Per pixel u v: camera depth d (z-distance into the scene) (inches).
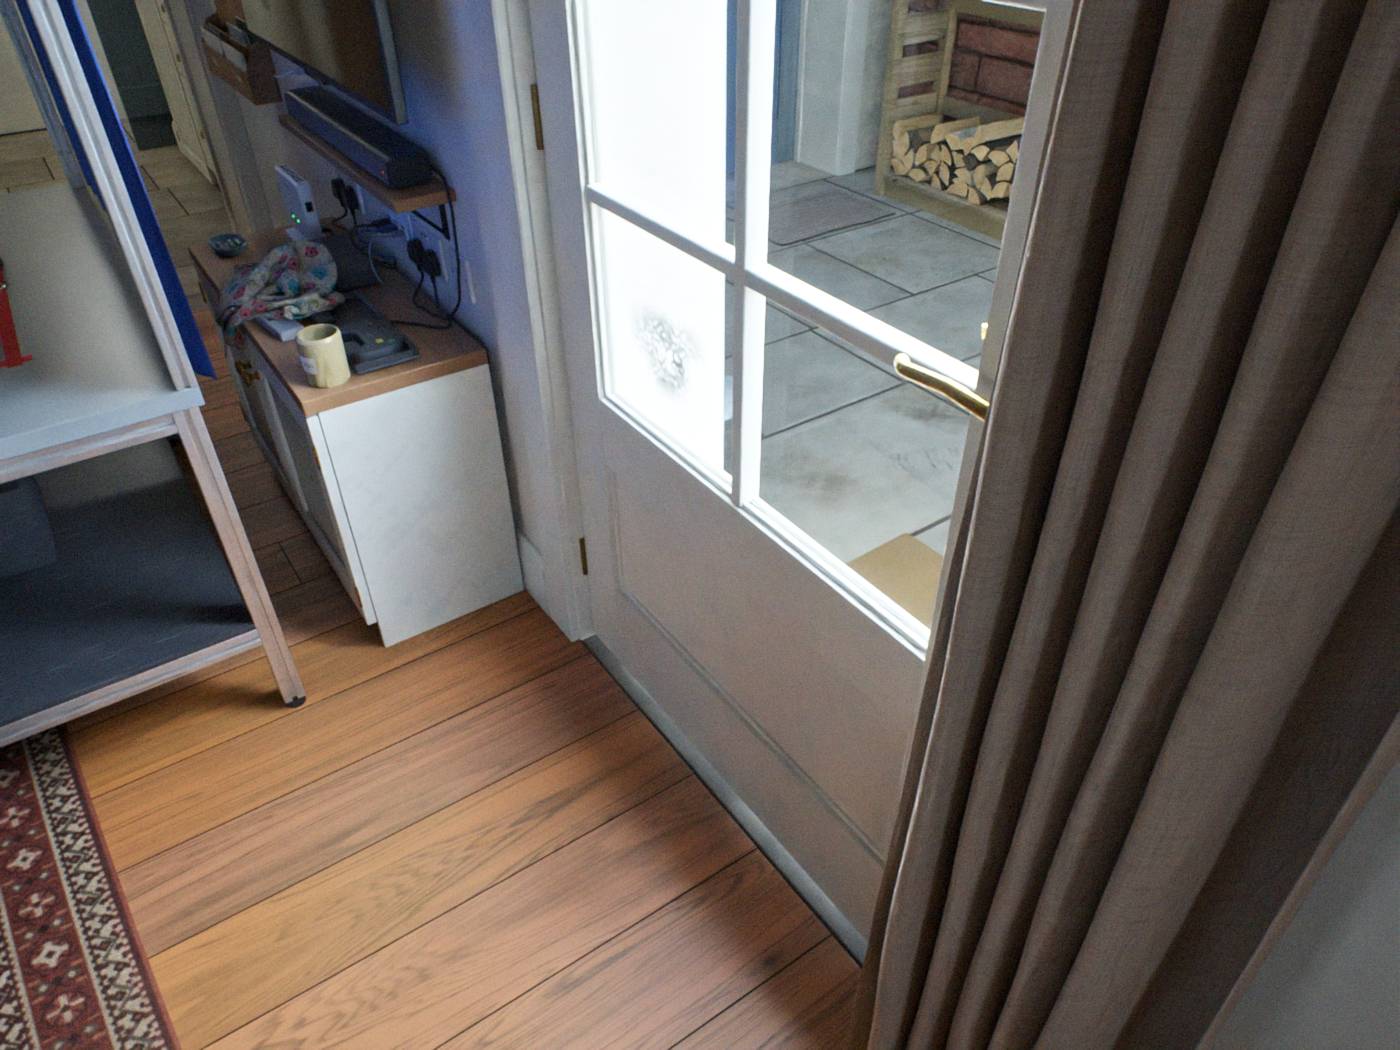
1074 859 26.47
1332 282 16.25
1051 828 27.73
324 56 67.39
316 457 68.00
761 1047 54.30
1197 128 17.37
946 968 34.72
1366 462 16.92
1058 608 24.56
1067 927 28.57
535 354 64.44
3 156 193.73
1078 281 20.63
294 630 82.03
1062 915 28.13
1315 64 15.51
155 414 57.69
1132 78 18.29
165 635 68.42
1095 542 23.78
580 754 71.06
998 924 30.50
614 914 60.86
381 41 57.26
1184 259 19.23
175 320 57.88
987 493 23.68
